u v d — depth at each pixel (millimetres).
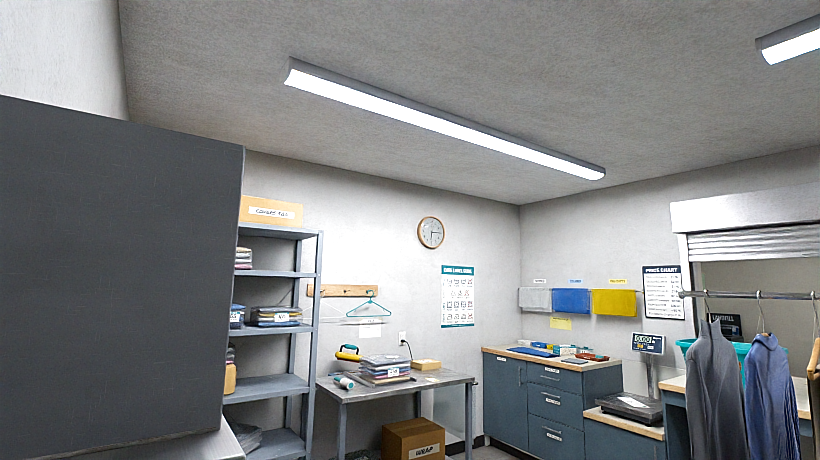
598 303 3369
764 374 1122
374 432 3034
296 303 2757
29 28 546
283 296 2747
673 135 2328
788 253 2427
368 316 3032
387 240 3302
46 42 626
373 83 1797
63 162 337
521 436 3316
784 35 1358
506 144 2351
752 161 2686
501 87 1810
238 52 1576
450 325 3591
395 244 3344
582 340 3581
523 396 3341
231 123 2282
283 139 2519
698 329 2841
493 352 3649
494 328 3922
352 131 2365
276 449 2287
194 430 371
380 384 2515
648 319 3134
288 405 2648
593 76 1701
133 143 368
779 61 1564
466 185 3568
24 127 325
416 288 3420
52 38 654
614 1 1257
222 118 2214
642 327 3165
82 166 345
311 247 2906
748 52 1509
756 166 2665
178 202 384
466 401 2771
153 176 375
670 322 3001
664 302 3039
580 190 3666
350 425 2927
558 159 2632
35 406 311
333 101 1982
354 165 3037
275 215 2402
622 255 3358
